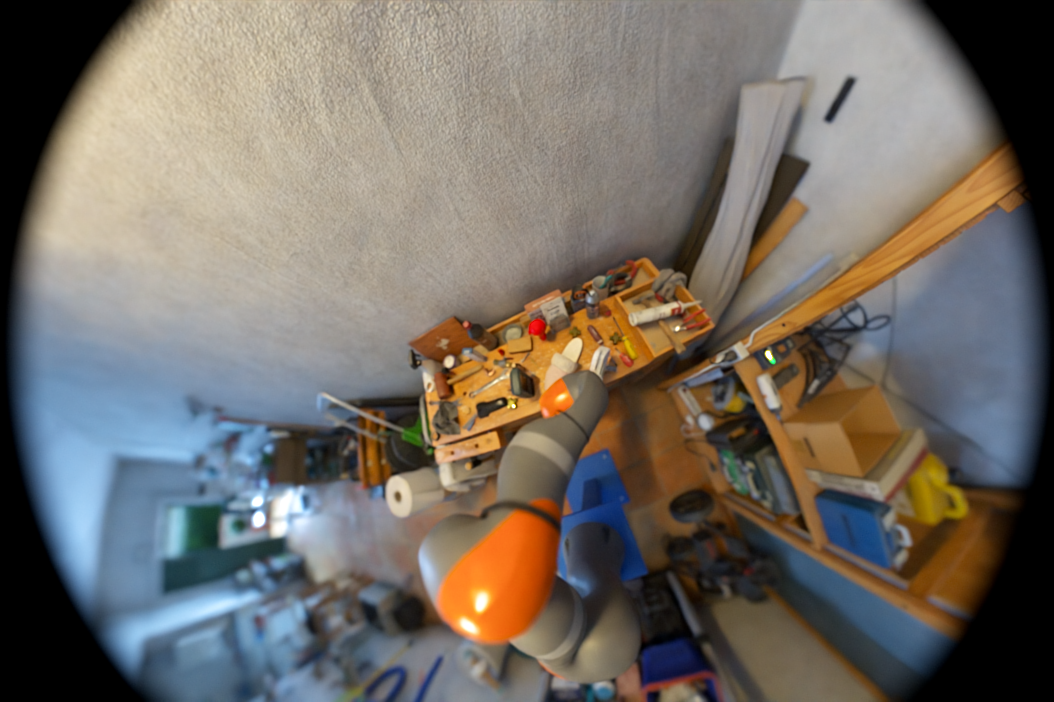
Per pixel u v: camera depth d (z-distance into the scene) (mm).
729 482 803
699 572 738
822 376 338
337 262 432
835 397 296
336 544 1629
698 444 967
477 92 246
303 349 628
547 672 407
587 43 190
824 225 300
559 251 713
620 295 741
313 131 185
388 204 378
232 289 299
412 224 448
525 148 372
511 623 104
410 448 1093
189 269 184
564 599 193
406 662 598
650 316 635
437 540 187
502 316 972
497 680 509
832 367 331
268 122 130
